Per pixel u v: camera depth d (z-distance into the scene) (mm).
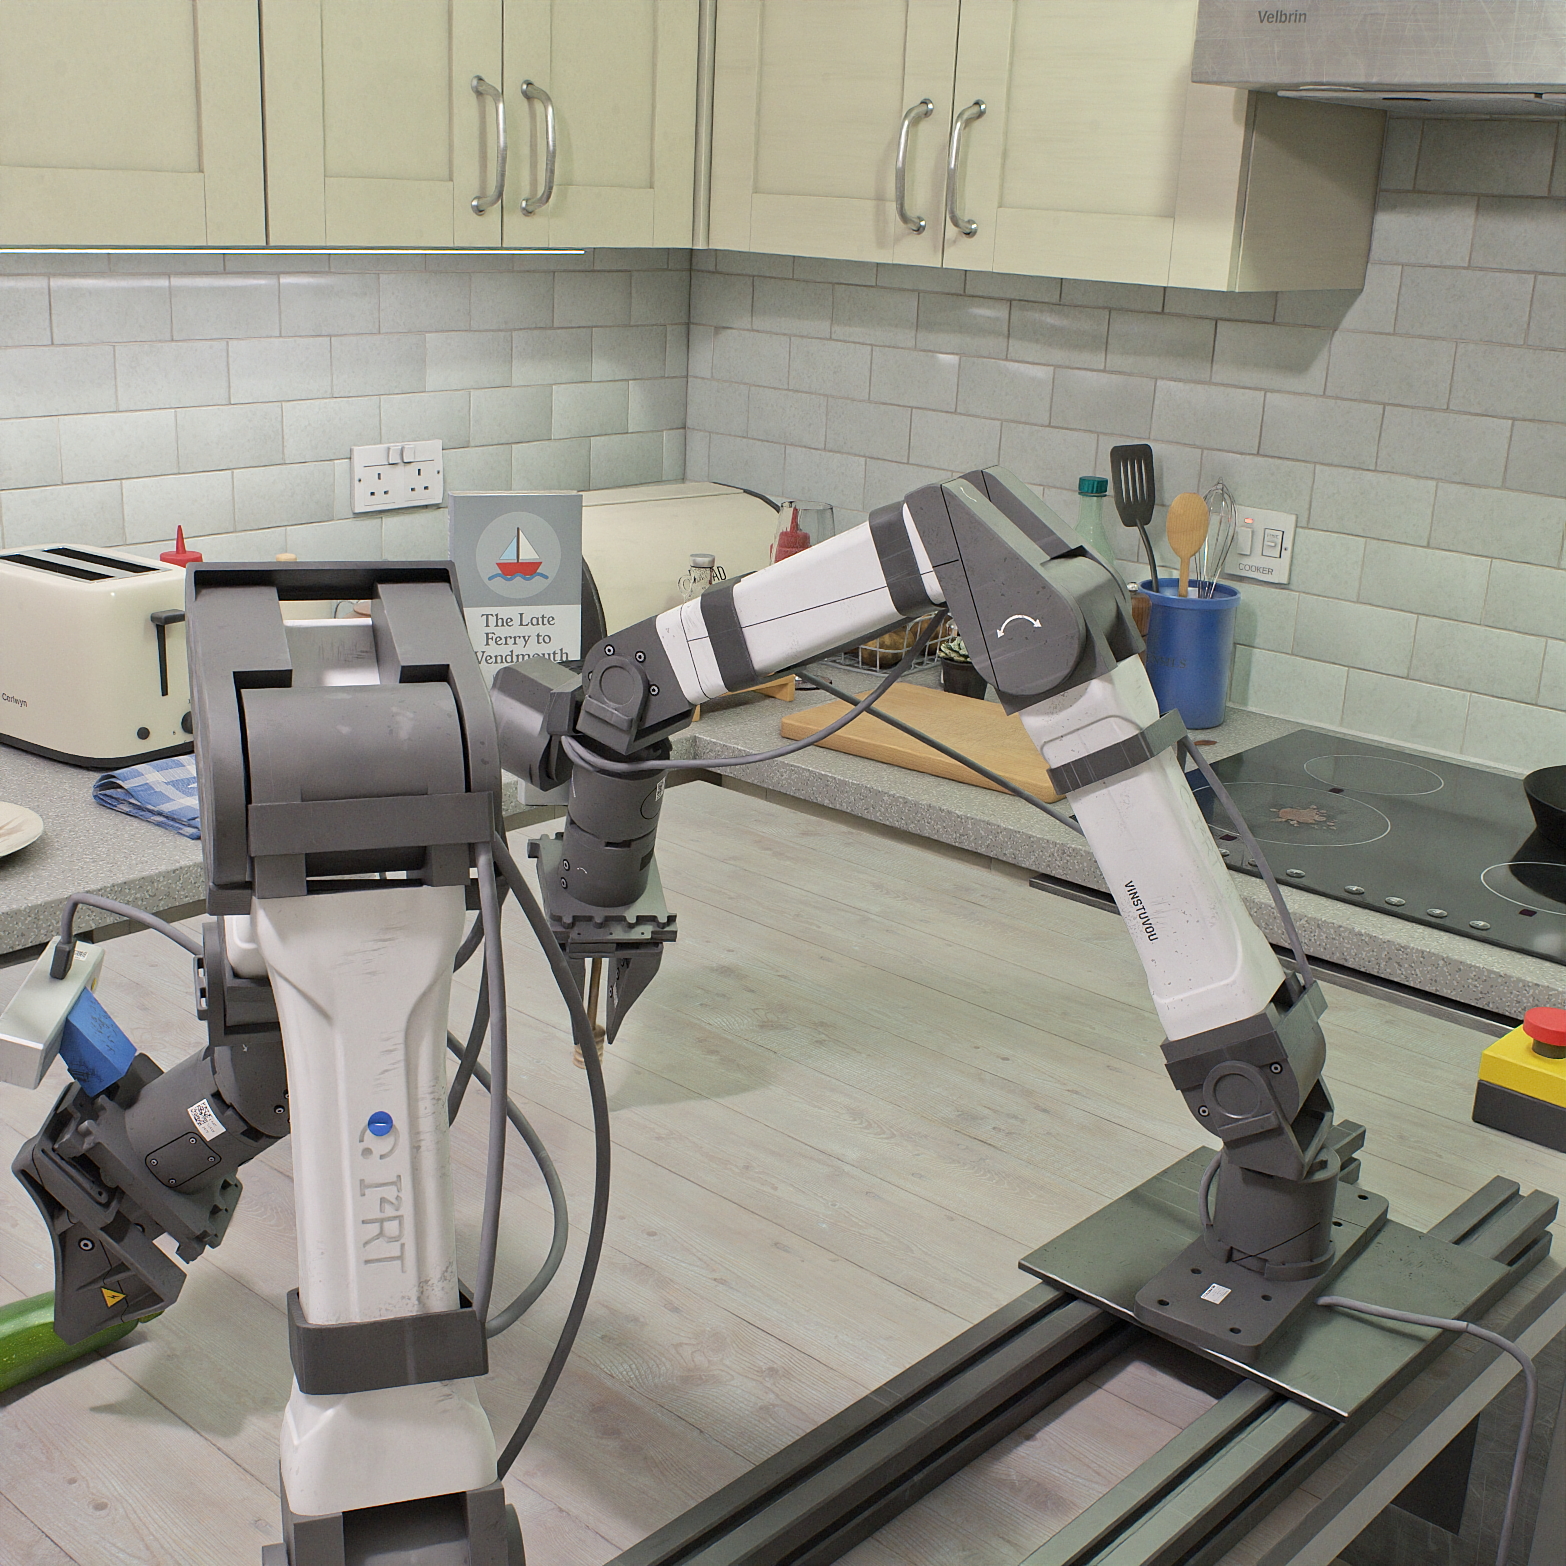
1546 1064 1335
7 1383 986
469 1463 627
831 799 2130
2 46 1780
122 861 1767
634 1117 1316
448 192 2181
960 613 1021
